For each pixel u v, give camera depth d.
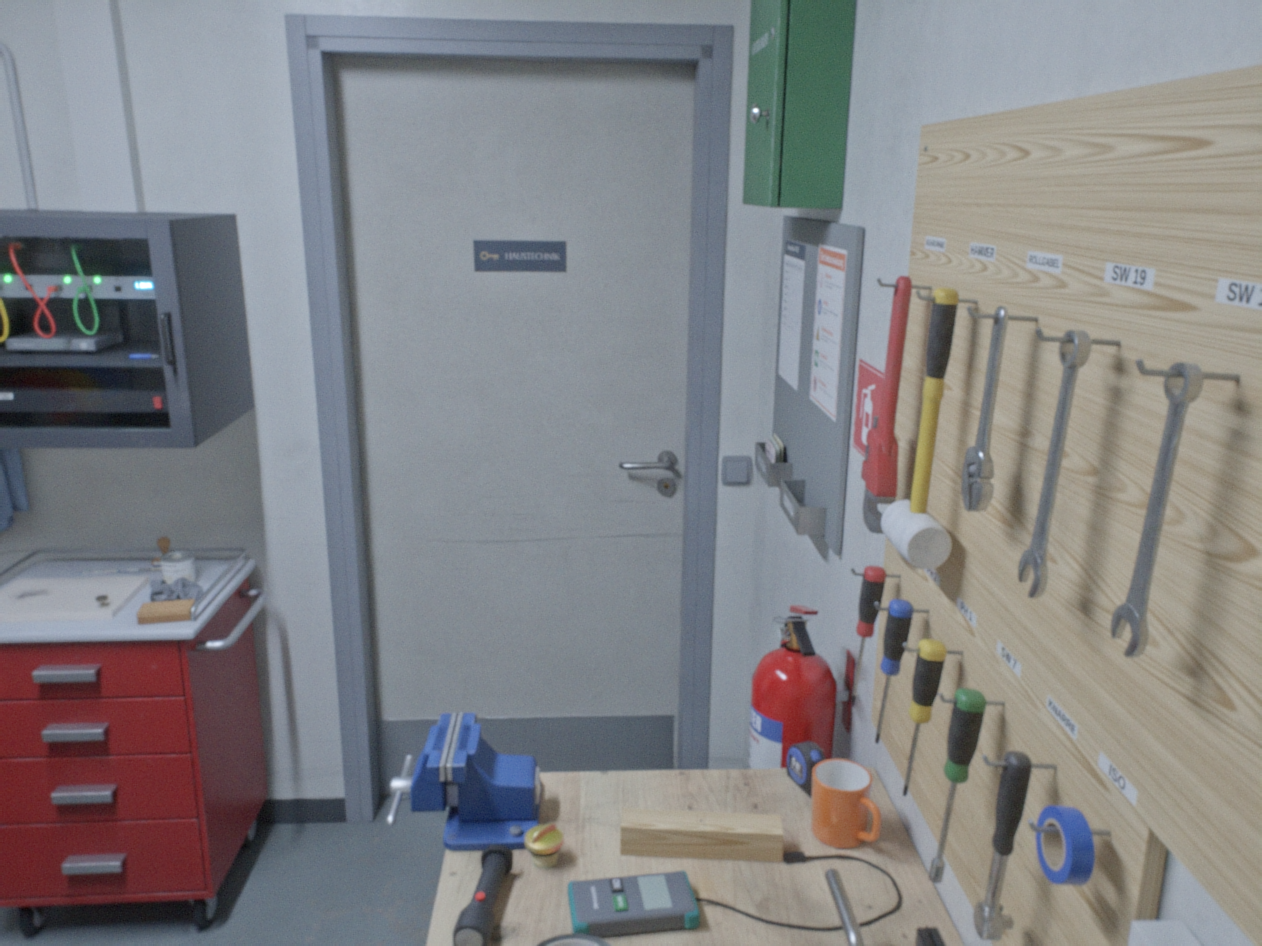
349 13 2.381
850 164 1.764
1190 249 0.751
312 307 2.550
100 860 2.395
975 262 1.153
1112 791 0.863
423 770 1.416
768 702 1.715
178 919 2.572
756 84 1.938
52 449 2.622
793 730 1.707
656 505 2.864
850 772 1.461
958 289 1.204
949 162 1.235
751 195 1.995
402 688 2.977
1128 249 0.834
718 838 1.381
